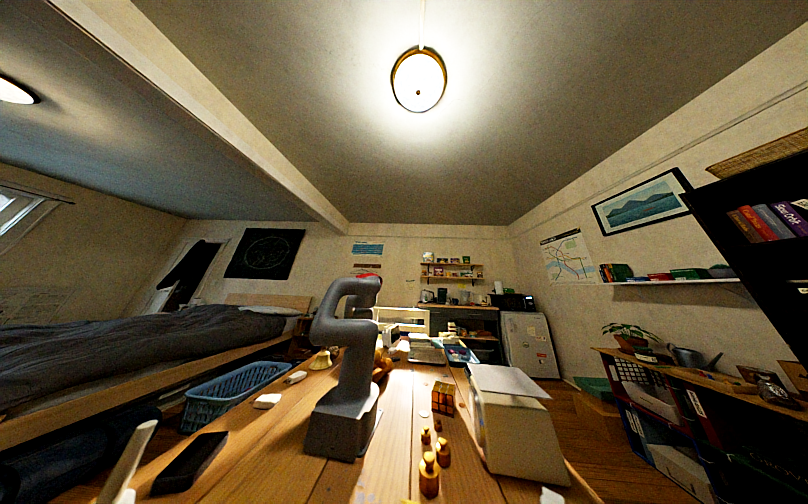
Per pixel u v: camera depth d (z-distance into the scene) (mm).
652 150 1206
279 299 2675
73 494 687
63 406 799
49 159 1824
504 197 2183
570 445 1008
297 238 3147
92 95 1157
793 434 720
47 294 2170
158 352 1057
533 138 1339
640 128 1224
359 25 797
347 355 408
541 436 297
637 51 843
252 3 747
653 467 897
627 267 1292
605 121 1186
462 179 1866
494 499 255
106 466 776
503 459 292
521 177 1794
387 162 1660
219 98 1100
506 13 745
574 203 1793
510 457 292
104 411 961
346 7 747
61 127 1420
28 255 2063
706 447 741
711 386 724
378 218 3015
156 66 825
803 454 700
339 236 3155
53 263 2207
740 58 852
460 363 688
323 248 3067
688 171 1038
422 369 660
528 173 1730
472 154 1520
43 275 2151
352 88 1052
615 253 1399
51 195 2165
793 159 604
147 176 2056
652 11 724
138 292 2866
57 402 799
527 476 281
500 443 300
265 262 2974
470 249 2947
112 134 1469
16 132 1490
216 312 2088
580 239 1705
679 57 858
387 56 900
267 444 327
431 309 2116
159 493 244
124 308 2764
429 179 1890
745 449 681
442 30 802
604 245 1485
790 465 614
